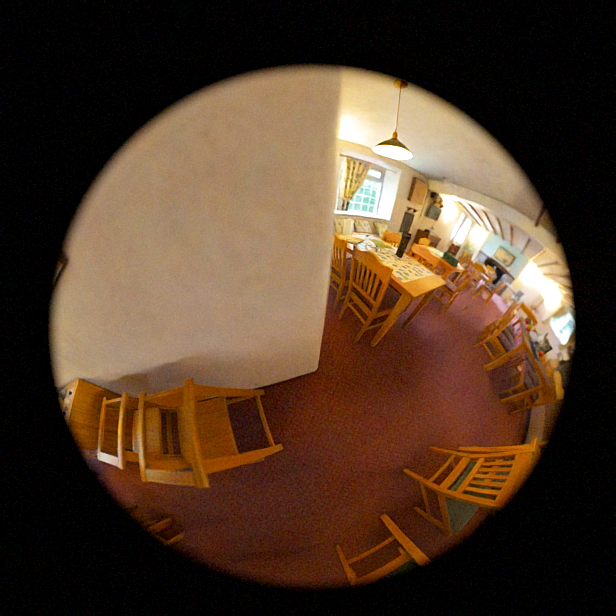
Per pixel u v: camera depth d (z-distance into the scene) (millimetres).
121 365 251
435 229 2610
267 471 620
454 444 573
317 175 155
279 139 88
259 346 541
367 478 575
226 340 434
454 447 555
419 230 2512
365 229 2122
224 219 169
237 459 335
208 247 195
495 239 1873
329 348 1259
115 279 104
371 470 612
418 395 935
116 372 251
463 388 883
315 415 904
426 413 822
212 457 336
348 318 1483
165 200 88
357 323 1441
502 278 2169
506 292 2186
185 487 369
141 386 426
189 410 278
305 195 183
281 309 414
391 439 743
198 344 391
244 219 185
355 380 1069
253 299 343
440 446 607
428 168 915
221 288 277
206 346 417
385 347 1256
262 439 772
